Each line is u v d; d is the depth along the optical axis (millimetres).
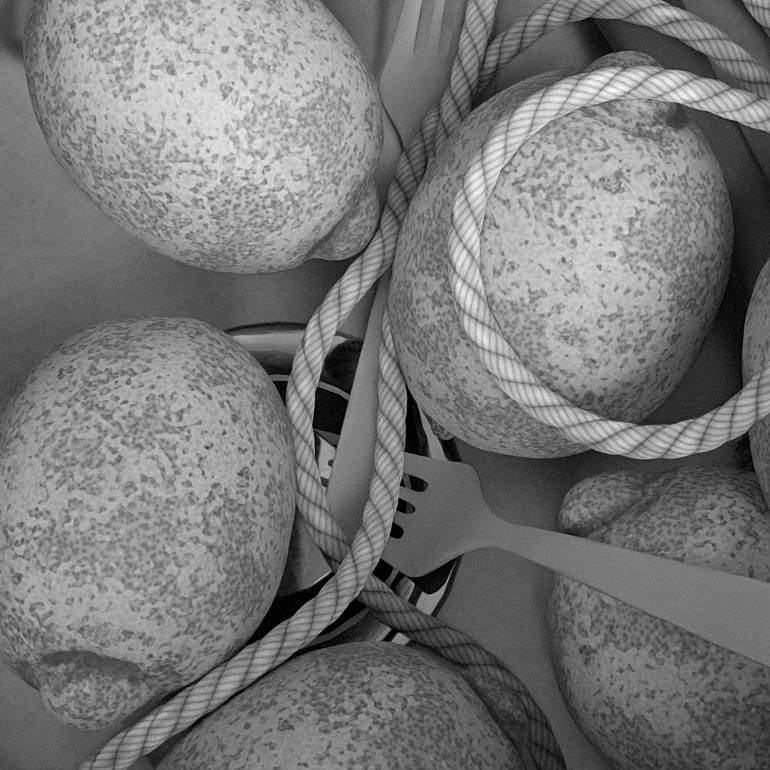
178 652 406
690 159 421
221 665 417
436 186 432
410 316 434
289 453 434
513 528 432
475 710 414
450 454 478
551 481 477
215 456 409
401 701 404
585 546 414
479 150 412
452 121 480
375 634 468
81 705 404
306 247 453
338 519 465
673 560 399
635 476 429
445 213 426
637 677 402
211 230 438
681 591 394
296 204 438
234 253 445
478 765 404
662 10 466
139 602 398
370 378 473
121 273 492
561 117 417
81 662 403
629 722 405
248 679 416
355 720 398
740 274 450
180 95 422
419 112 496
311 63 434
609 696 407
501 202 415
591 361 419
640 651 401
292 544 472
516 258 413
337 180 442
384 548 464
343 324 488
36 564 397
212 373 421
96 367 417
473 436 442
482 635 469
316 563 471
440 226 426
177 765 405
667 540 408
